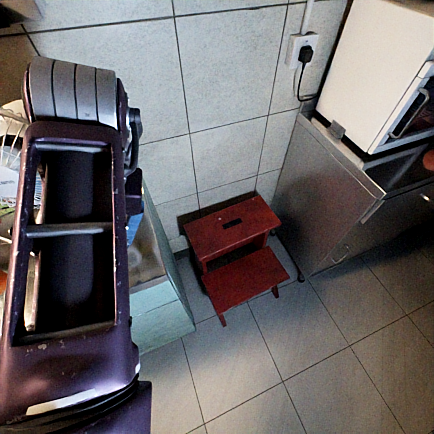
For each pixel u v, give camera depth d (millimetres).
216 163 920
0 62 468
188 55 588
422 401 1041
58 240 137
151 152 766
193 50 584
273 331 1203
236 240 944
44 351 111
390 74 575
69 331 122
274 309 1267
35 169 147
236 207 1043
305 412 1016
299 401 1038
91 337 120
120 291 134
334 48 730
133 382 133
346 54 668
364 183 689
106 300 142
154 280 491
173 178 894
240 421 997
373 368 1112
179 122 722
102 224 146
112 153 160
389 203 704
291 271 1395
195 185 973
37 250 152
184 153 822
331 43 713
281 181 1145
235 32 589
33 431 101
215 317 1241
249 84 713
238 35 597
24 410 101
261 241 1185
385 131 633
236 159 947
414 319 1242
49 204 146
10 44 454
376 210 708
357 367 1114
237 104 751
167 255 736
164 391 1055
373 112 646
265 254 1184
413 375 1097
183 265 1412
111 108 173
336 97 746
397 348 1162
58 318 124
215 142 837
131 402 125
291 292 1321
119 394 123
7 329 110
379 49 581
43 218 146
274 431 980
